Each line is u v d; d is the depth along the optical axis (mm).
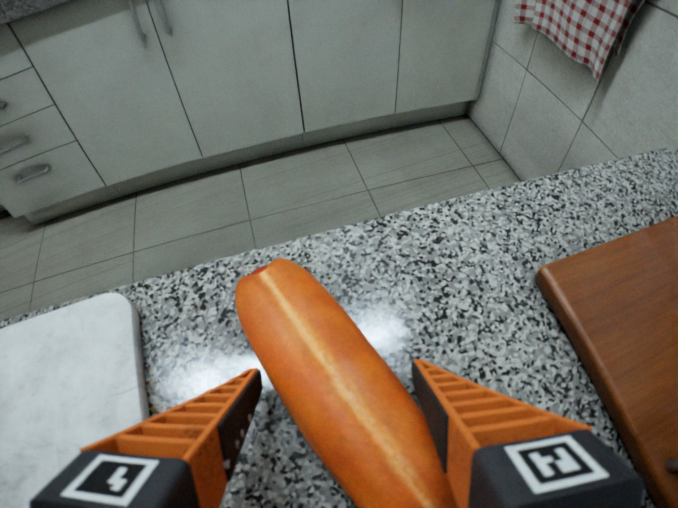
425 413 140
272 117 1367
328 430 143
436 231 232
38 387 173
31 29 839
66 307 201
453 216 238
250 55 1150
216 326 203
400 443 138
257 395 161
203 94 1210
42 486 145
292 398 154
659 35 686
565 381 175
